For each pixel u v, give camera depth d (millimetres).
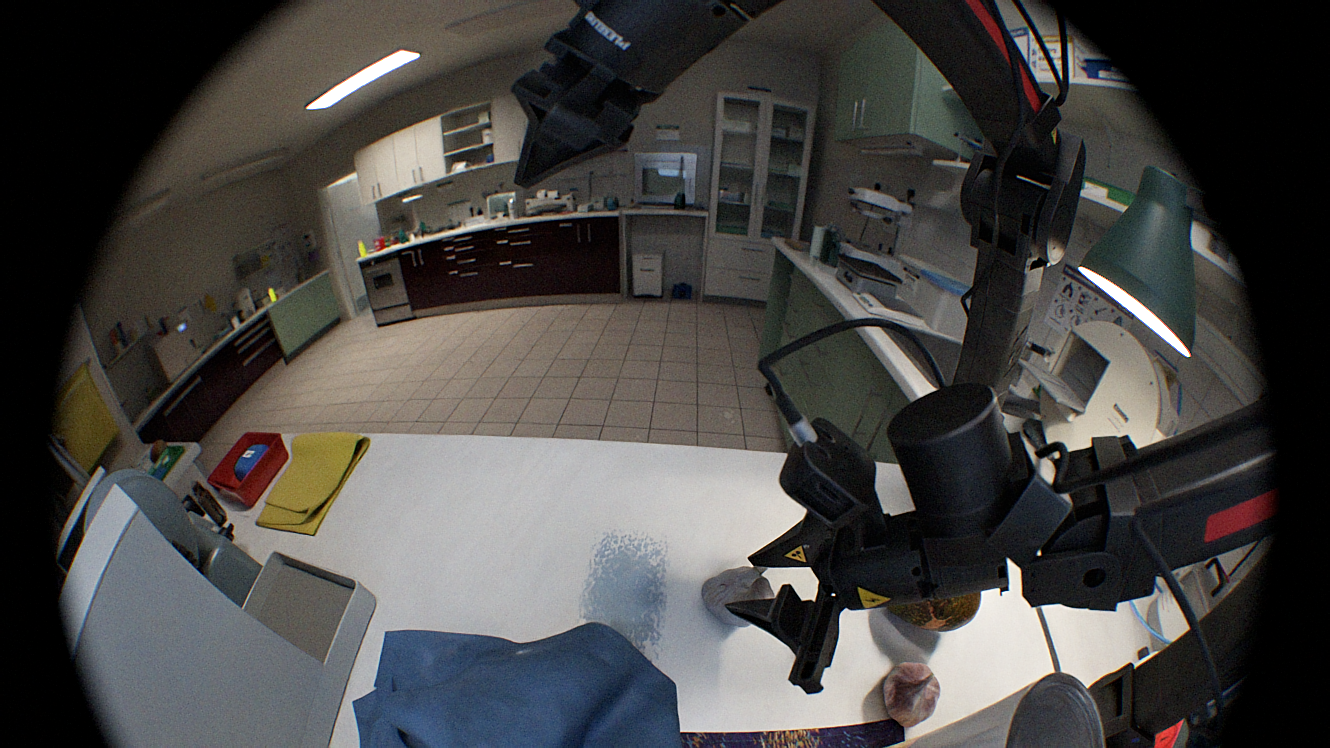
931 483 141
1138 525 60
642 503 408
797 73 1760
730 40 1590
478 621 304
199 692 77
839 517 178
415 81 1542
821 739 237
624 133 120
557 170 151
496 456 455
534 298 3219
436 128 1950
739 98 1819
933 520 152
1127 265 90
